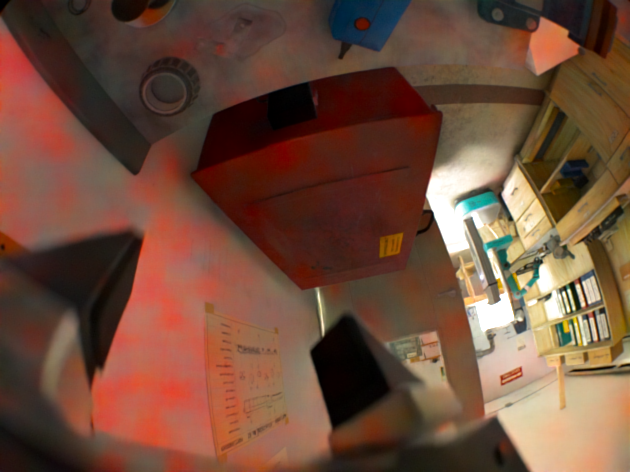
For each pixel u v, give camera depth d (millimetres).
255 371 587
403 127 352
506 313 3458
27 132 106
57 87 125
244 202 477
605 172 669
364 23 173
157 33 175
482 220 2161
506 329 3597
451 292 1414
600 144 642
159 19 152
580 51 129
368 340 66
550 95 909
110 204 259
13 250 95
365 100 376
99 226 236
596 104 547
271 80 288
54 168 158
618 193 613
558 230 1261
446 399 52
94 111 199
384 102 364
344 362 64
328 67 280
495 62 248
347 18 173
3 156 78
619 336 774
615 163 565
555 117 1010
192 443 283
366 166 430
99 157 236
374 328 1511
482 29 199
